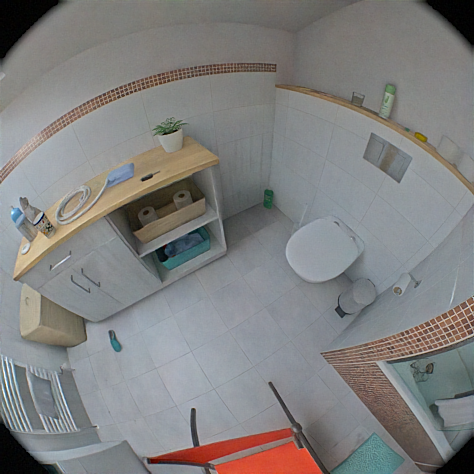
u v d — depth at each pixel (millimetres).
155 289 1214
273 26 595
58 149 546
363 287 1026
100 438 499
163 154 849
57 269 608
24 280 469
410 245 753
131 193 658
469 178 324
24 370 337
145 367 970
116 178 705
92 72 402
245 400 866
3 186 354
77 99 453
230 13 429
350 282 1324
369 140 709
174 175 715
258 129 1230
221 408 831
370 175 824
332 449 552
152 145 907
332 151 969
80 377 811
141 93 649
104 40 295
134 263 935
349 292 1079
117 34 306
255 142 1308
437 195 508
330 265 919
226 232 1663
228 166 1344
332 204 1192
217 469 396
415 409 308
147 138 858
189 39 531
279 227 1683
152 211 1009
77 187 736
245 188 1620
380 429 552
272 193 1666
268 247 1555
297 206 1554
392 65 410
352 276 1306
